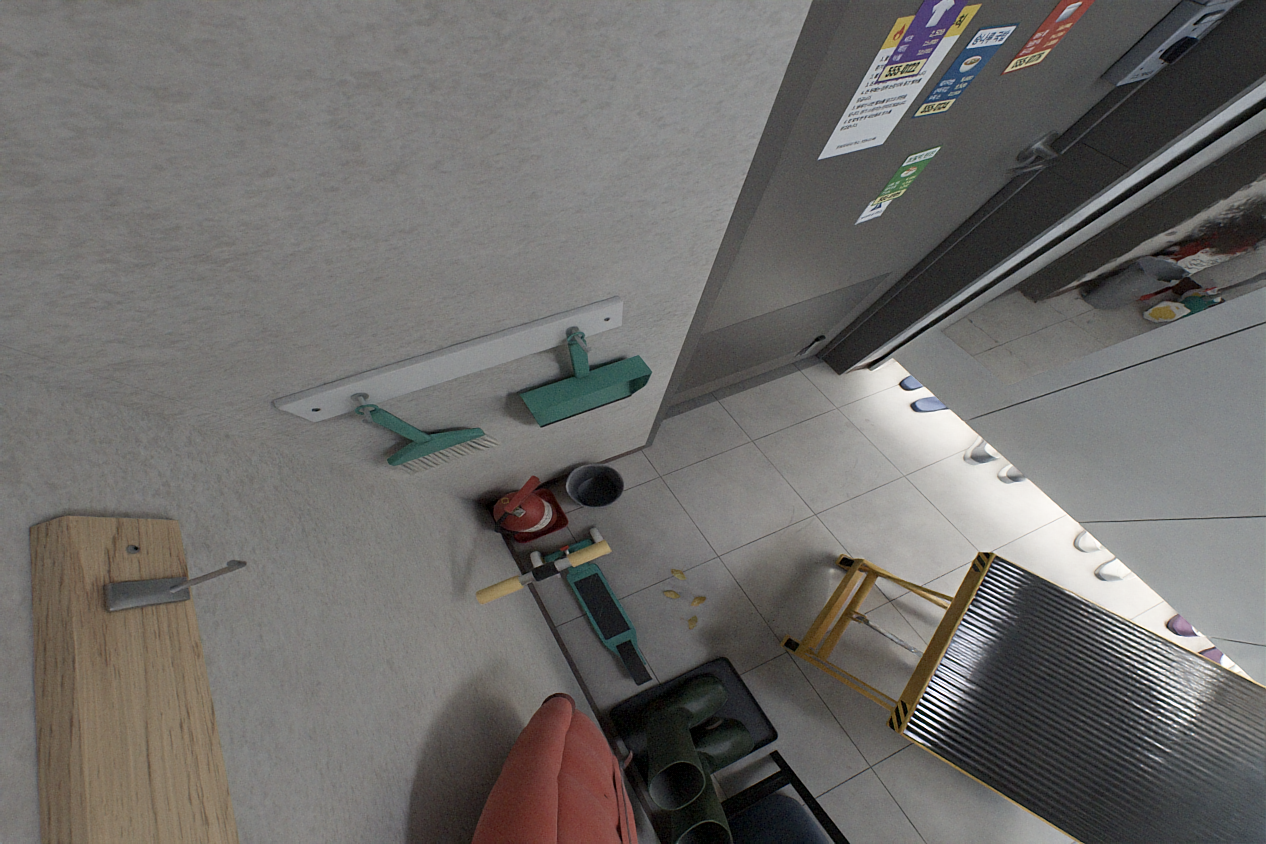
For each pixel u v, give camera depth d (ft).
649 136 0.994
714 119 1.018
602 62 0.800
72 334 0.909
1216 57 2.026
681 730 3.306
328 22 0.608
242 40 0.593
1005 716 2.259
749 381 5.518
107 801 0.656
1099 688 2.317
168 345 1.031
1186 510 3.387
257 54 0.612
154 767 0.731
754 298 3.145
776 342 4.435
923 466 5.008
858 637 4.206
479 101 0.783
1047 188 2.801
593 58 0.788
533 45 0.732
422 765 1.423
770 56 0.920
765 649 4.155
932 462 5.031
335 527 1.754
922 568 4.498
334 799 1.070
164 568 0.943
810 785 3.693
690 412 5.312
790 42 0.907
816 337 4.861
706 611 4.303
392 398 1.683
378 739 1.313
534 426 2.698
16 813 0.614
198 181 0.732
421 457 2.111
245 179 0.757
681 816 2.835
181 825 0.720
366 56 0.660
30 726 0.674
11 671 0.689
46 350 0.921
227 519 1.267
